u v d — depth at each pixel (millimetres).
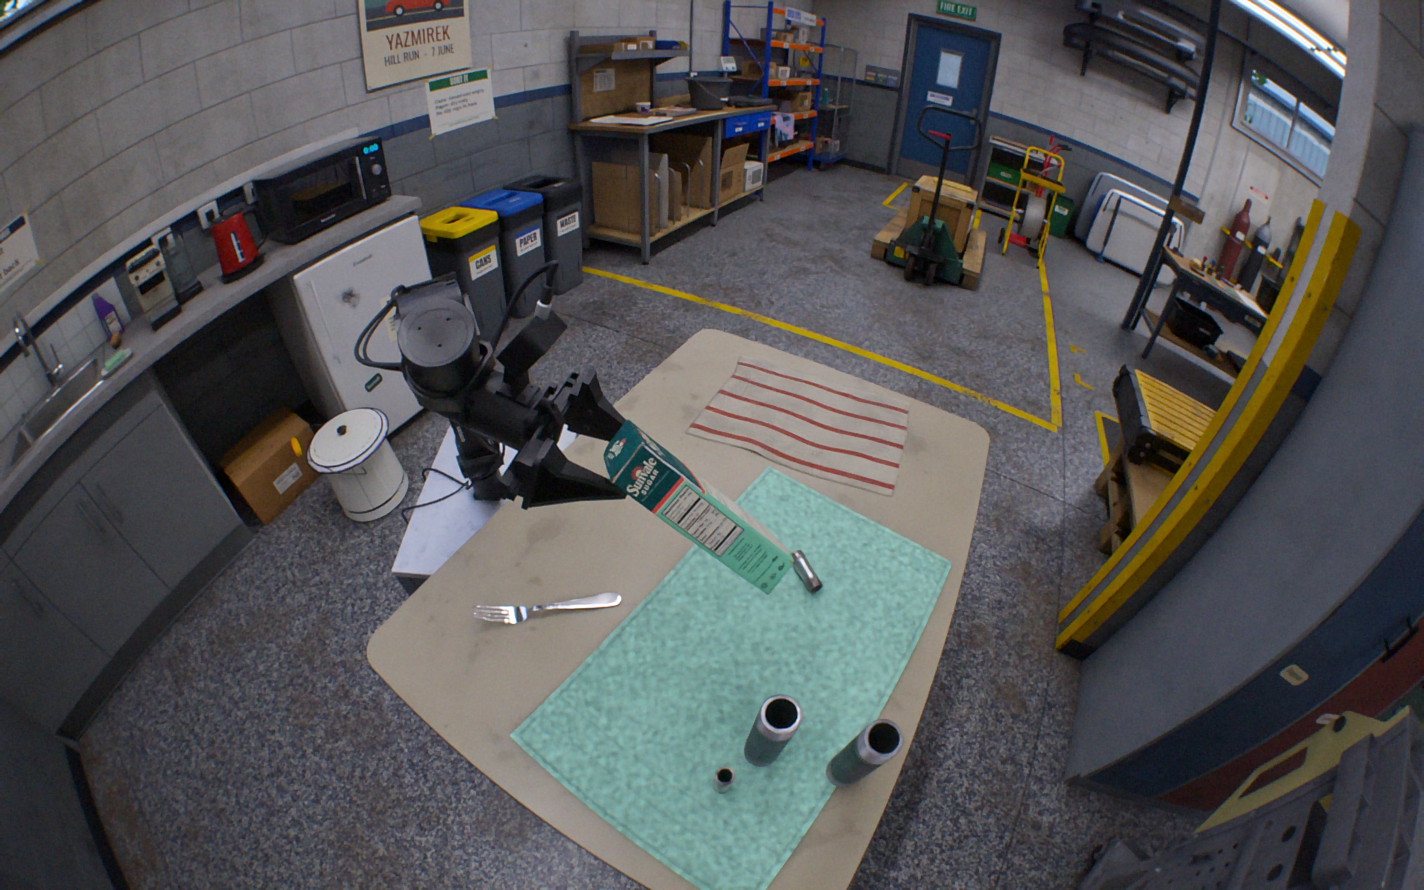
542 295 364
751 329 2661
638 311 2770
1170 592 961
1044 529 1724
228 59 994
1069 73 3720
